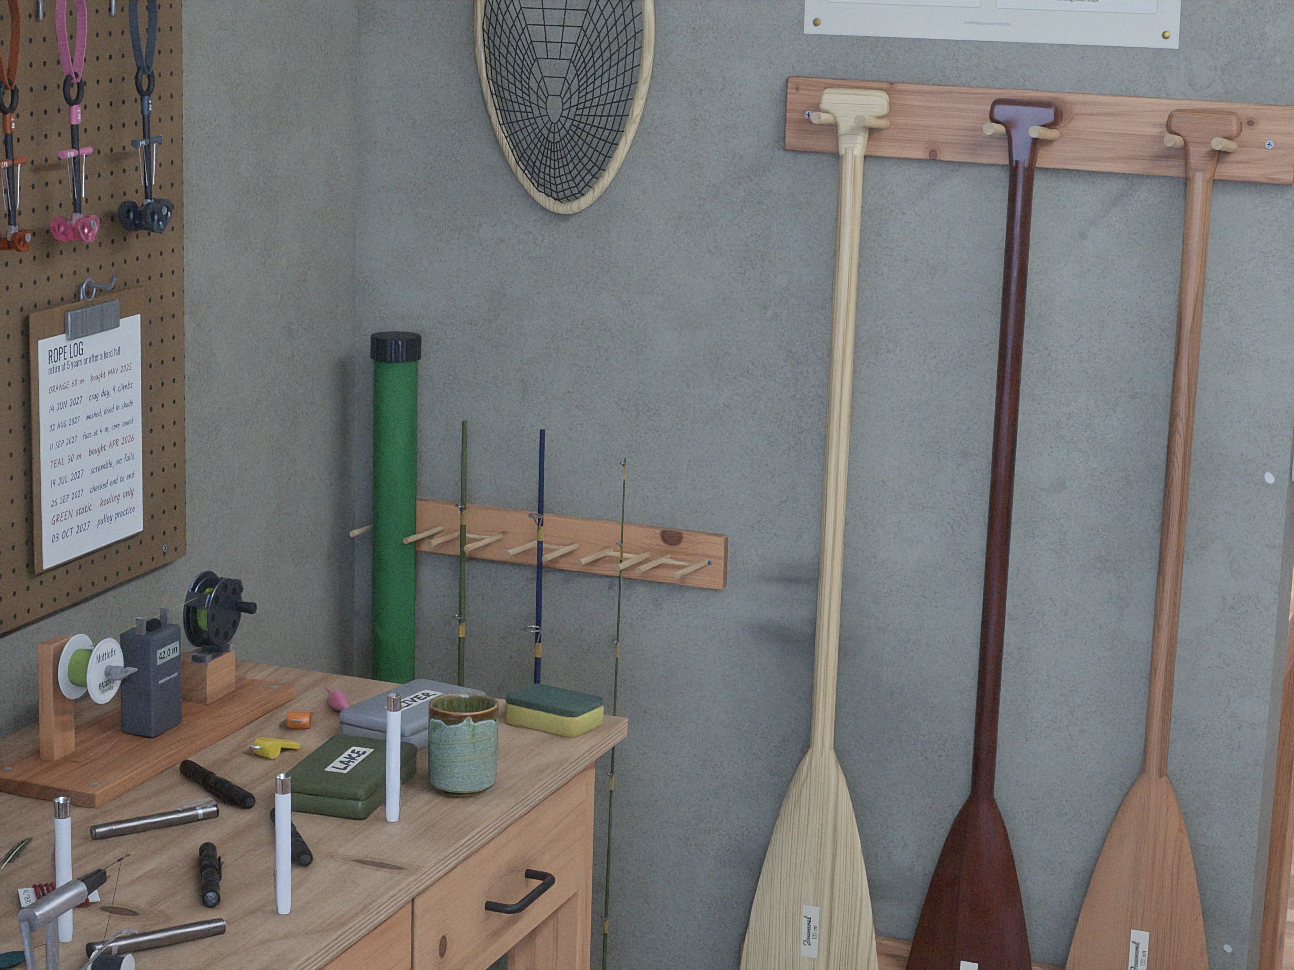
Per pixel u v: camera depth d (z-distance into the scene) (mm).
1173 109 3130
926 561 3372
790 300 3371
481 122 3478
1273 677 3257
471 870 2688
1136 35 3147
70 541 2937
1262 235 3140
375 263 3574
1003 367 3204
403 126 3520
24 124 2796
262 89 3301
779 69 3317
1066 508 3292
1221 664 3259
